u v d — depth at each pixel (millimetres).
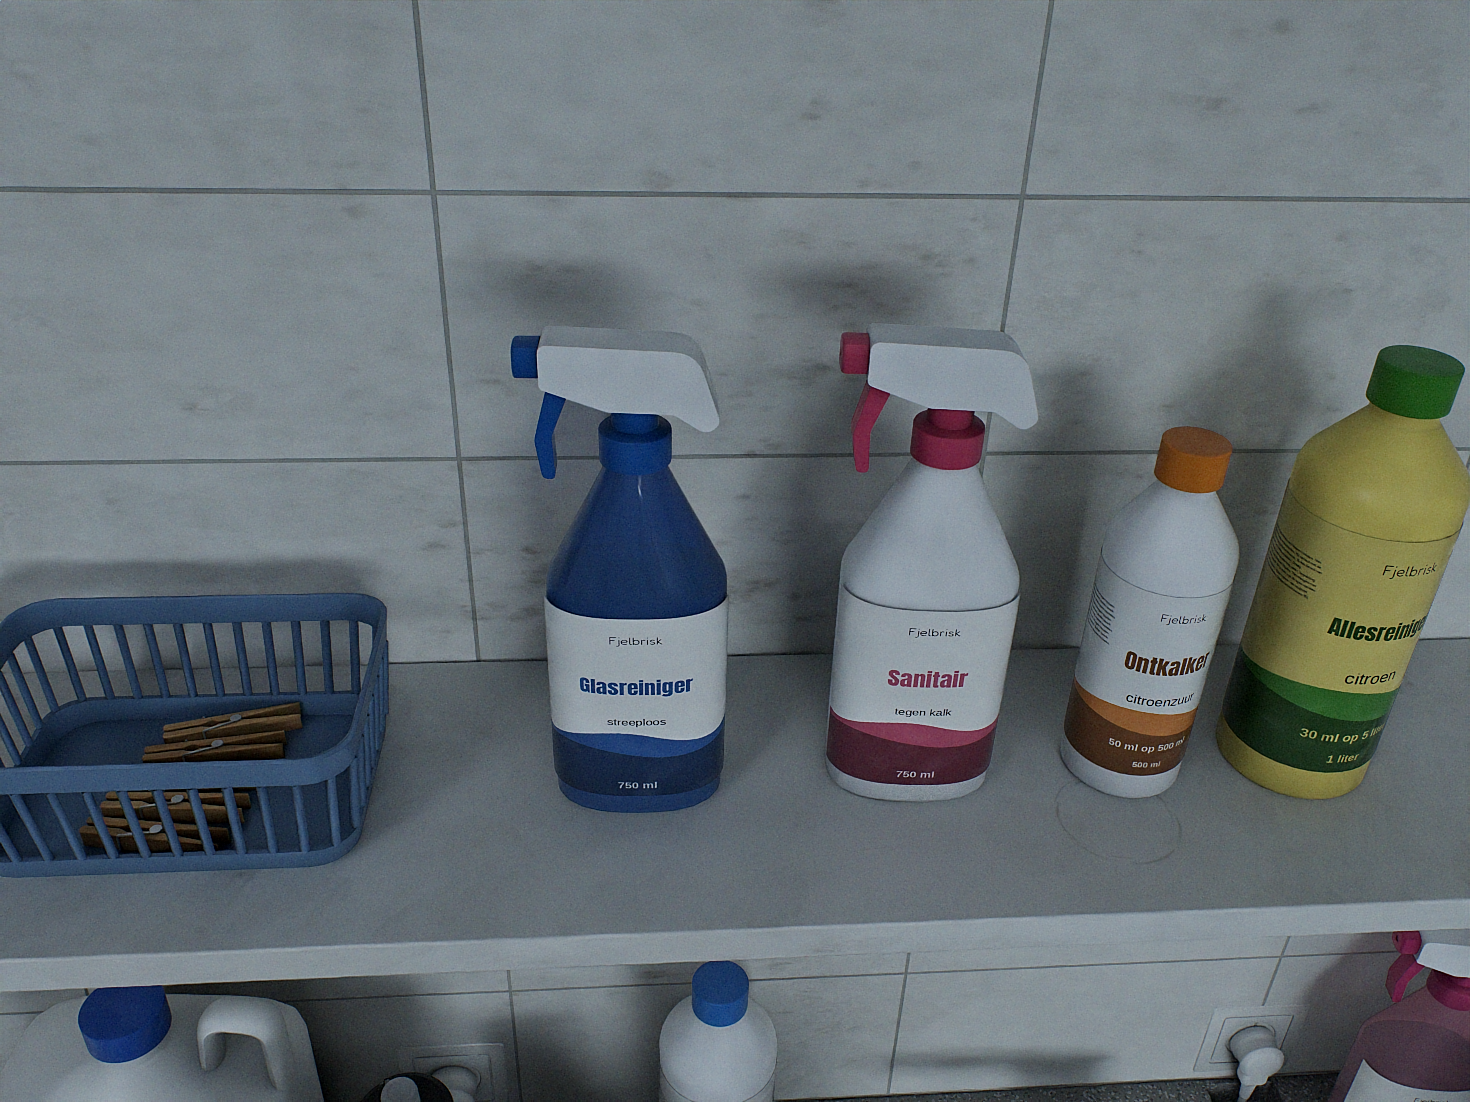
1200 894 645
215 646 714
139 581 741
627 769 660
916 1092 1062
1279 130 654
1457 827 692
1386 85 646
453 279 661
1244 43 629
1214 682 794
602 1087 1025
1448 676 807
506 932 610
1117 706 672
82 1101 776
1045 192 661
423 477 720
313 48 596
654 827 672
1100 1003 1019
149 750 690
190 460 703
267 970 604
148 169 619
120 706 723
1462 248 697
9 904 615
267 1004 794
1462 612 834
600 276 666
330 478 716
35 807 665
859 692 658
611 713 640
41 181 618
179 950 595
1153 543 626
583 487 732
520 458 719
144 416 687
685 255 664
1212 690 787
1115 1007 1023
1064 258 682
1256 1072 1039
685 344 570
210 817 657
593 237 655
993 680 656
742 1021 861
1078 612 809
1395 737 754
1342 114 652
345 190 632
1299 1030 1057
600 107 621
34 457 695
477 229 648
